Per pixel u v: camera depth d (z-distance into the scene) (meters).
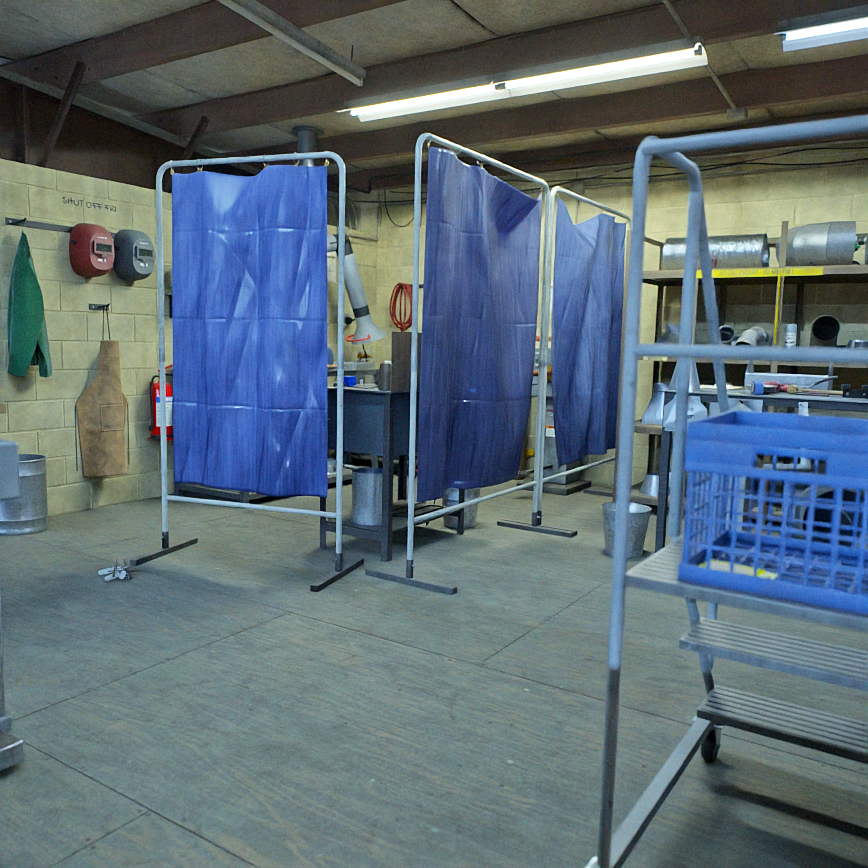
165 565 3.930
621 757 2.209
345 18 4.315
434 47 4.624
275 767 2.115
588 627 3.213
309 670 2.735
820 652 1.720
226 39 4.441
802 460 3.616
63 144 5.712
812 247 4.759
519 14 4.149
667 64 4.195
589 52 4.344
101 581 3.654
